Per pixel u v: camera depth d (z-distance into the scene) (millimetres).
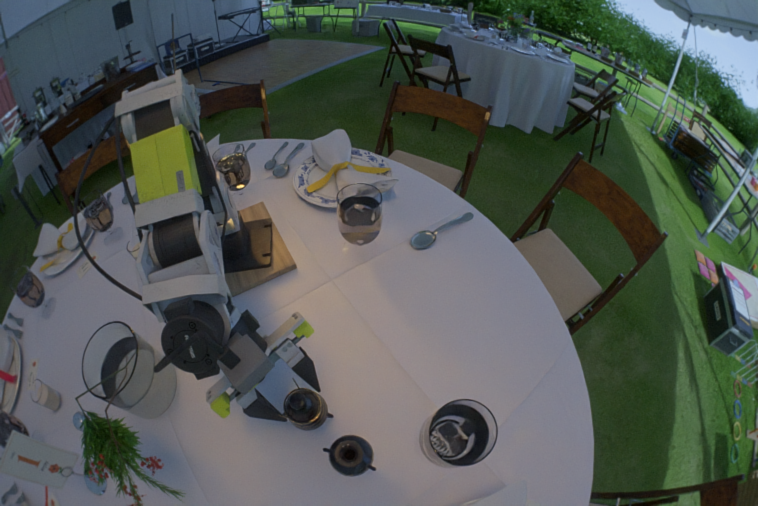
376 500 322
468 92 2614
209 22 4981
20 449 121
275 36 5813
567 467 330
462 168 2143
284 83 3318
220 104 1283
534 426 385
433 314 523
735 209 2337
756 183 1246
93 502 219
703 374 999
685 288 1440
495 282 569
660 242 666
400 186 752
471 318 518
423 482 339
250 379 202
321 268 582
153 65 1840
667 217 1967
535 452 356
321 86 3224
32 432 248
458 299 543
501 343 485
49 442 255
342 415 406
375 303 535
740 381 861
